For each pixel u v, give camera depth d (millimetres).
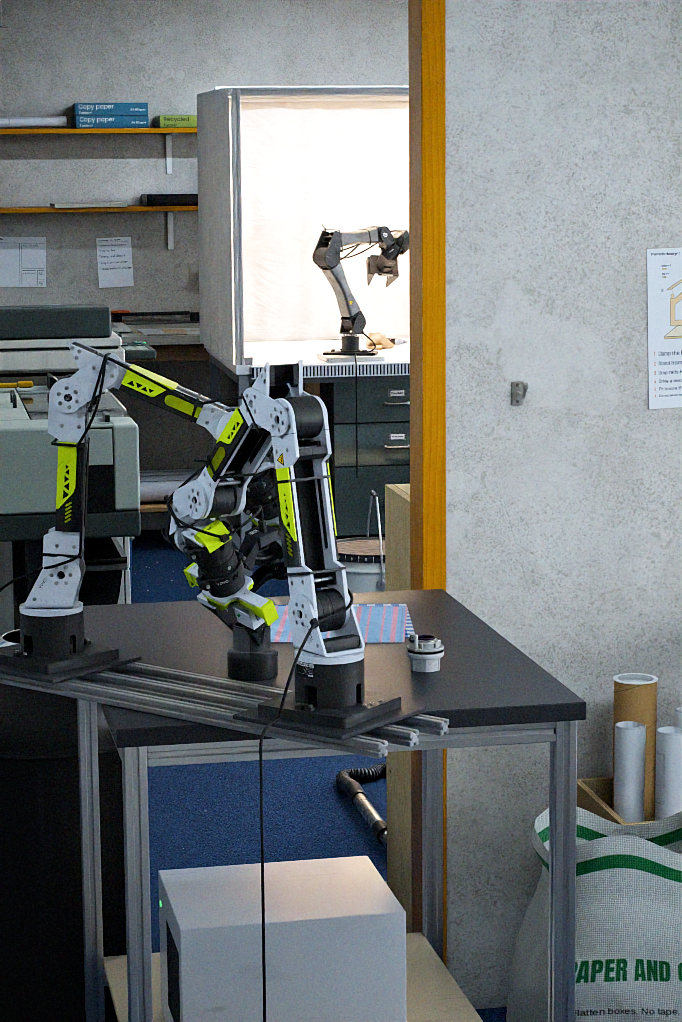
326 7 9586
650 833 3886
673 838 3874
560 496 4188
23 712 3986
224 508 3191
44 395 6733
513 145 4069
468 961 4297
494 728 3168
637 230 4138
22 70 9384
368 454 9189
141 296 9624
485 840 4265
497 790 4254
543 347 4138
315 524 3051
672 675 4287
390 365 7904
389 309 8874
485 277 4096
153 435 9727
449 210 4064
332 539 3032
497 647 3528
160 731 3062
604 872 3673
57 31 9387
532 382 4144
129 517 5953
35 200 9477
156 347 9005
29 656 3306
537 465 4171
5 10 9334
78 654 3316
